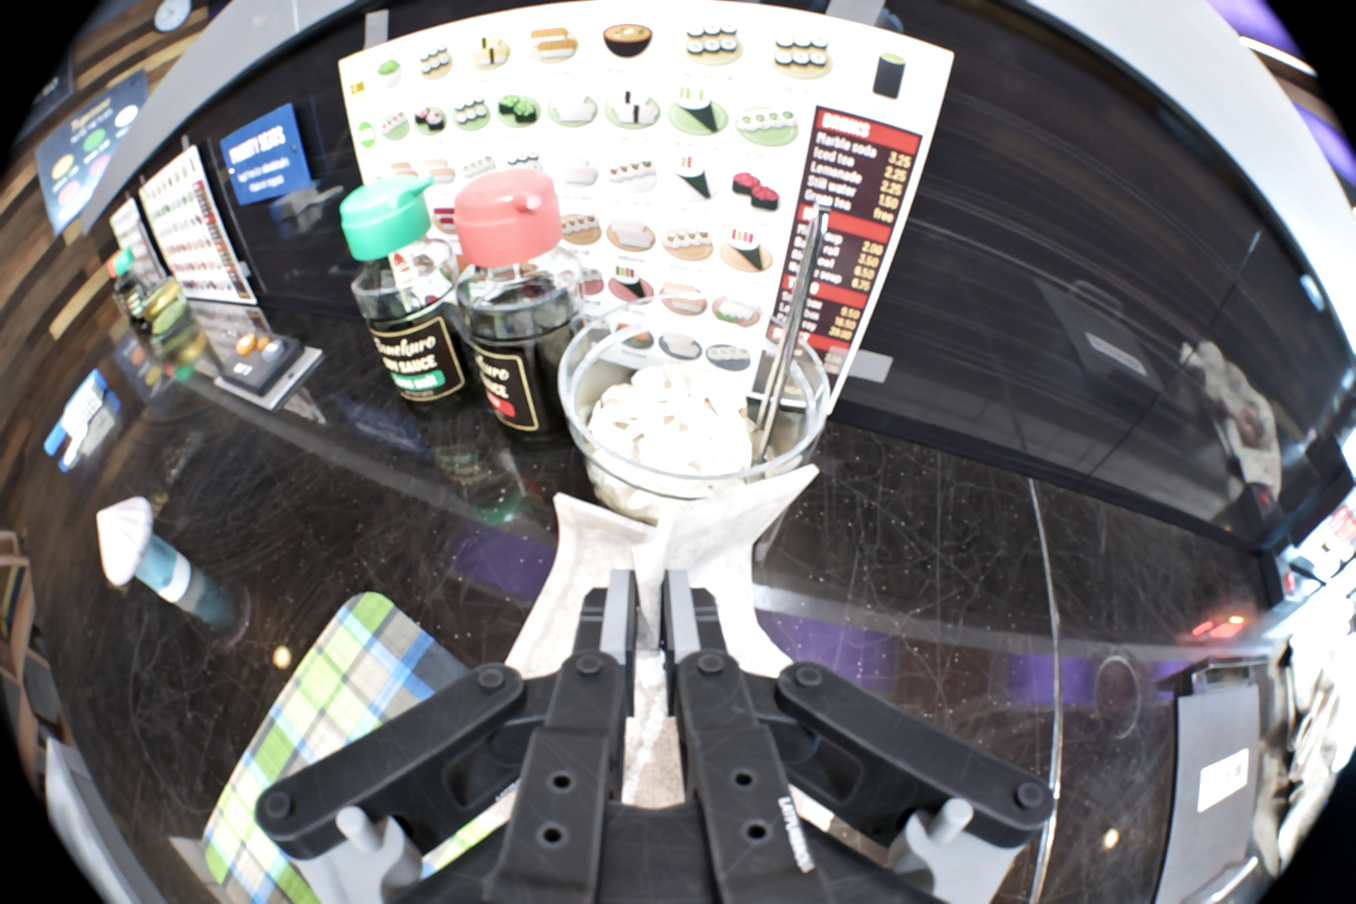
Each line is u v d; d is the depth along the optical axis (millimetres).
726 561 174
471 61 155
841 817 64
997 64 109
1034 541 230
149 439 230
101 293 863
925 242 188
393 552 206
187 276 355
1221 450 177
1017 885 102
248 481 221
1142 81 71
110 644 111
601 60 151
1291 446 124
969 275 191
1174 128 78
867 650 191
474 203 145
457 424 263
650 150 183
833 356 246
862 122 147
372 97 171
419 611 189
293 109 181
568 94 166
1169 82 57
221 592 170
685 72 150
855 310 220
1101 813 114
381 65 154
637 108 167
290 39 125
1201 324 136
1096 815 114
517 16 135
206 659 142
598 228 223
